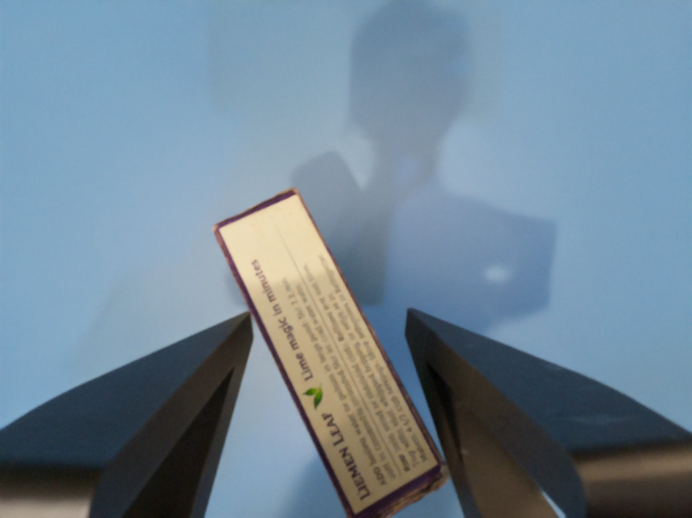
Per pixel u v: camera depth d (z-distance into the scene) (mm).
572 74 216
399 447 108
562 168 220
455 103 221
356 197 228
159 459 70
